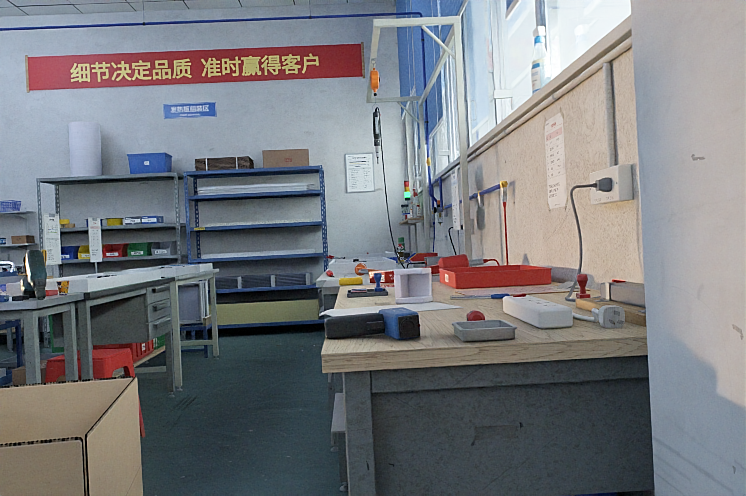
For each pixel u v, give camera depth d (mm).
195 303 6296
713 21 712
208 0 7743
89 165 7569
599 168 1897
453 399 1081
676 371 834
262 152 7602
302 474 2884
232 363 5800
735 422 708
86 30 7962
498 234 3247
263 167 7602
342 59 8043
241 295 8010
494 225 3328
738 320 693
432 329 1217
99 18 7967
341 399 1397
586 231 2028
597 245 1942
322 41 8049
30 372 2664
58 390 1759
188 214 7497
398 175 8072
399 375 1043
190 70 7986
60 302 2848
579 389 1087
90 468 1233
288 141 8033
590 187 1870
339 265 3726
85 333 3145
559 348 1017
